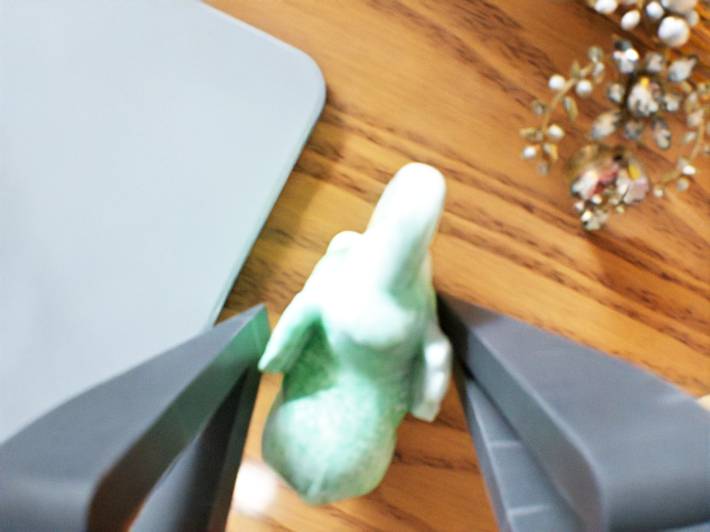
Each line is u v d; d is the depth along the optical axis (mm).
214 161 139
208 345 97
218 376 93
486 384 89
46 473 54
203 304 145
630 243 144
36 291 145
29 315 146
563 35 136
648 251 145
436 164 142
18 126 138
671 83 110
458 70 138
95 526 53
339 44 138
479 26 136
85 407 71
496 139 141
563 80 108
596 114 139
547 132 117
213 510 87
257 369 116
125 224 142
